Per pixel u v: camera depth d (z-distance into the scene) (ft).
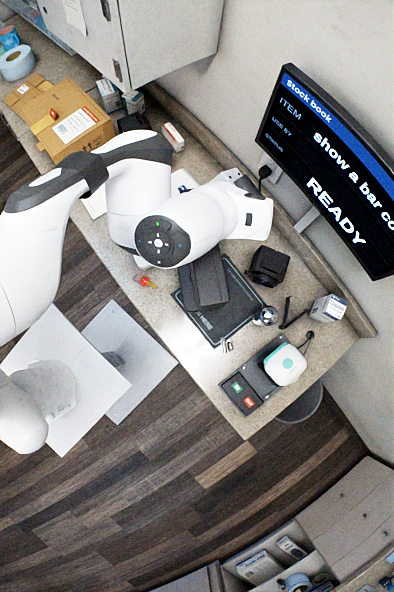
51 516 5.344
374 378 3.506
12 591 4.776
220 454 5.748
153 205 1.417
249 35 1.568
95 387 2.904
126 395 5.779
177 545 5.409
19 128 3.275
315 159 1.741
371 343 3.089
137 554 5.323
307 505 5.645
